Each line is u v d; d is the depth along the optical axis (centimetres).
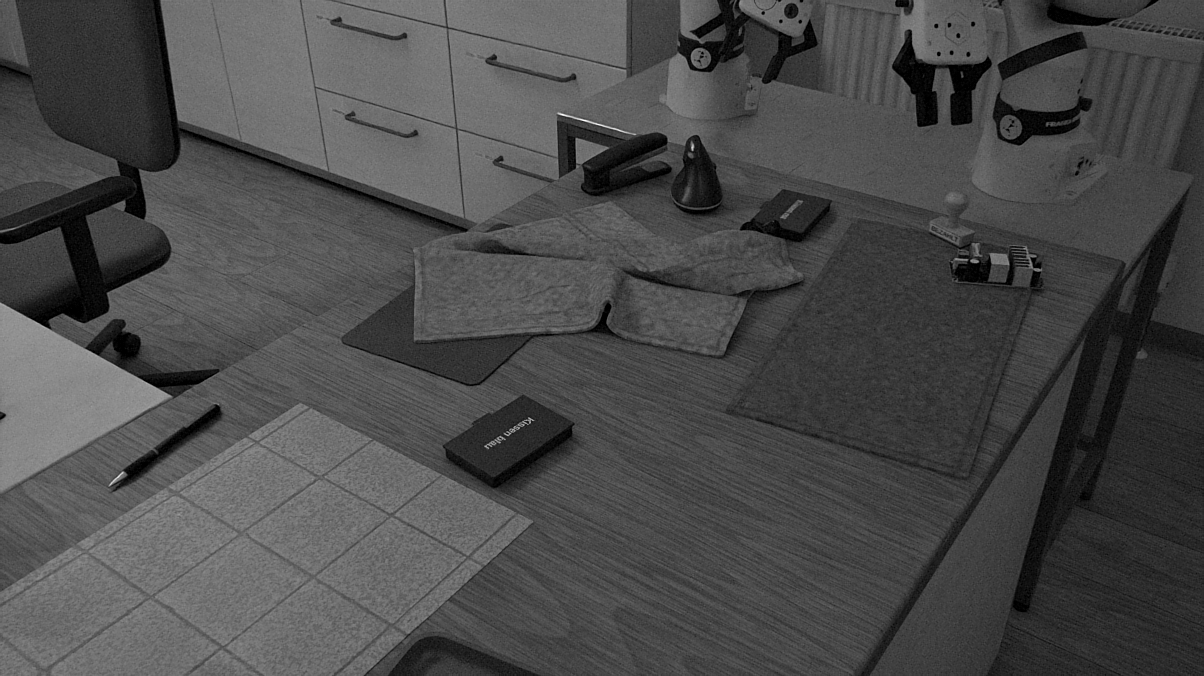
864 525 97.5
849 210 150.4
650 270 130.3
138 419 112.1
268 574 93.3
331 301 274.8
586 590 91.3
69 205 180.1
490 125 272.5
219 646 86.7
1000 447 106.7
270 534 97.4
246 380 117.8
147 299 276.7
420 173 297.0
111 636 87.8
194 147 358.7
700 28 188.2
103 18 195.8
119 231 207.2
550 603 90.1
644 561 94.1
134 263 202.6
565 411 112.3
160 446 106.9
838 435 107.8
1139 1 145.0
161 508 100.5
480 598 90.7
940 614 119.0
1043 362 118.8
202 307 273.1
